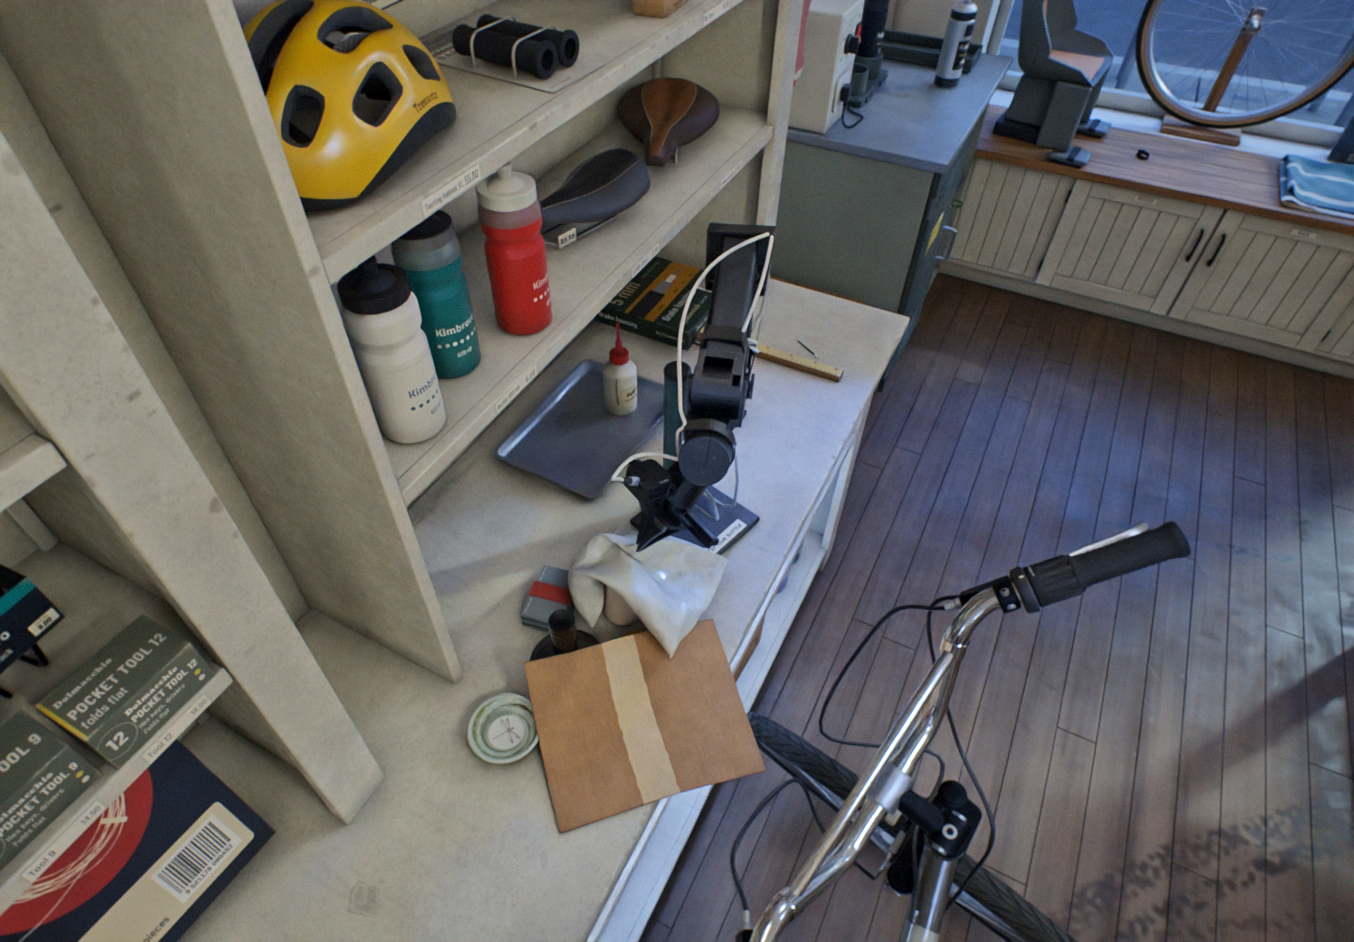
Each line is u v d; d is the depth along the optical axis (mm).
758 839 1736
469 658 1117
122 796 802
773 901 724
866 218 2285
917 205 2190
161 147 601
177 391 858
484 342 1010
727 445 956
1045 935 1042
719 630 1149
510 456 1388
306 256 612
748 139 1420
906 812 808
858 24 2102
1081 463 2523
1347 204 2533
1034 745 1880
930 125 2238
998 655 2046
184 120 566
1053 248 2947
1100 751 1870
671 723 1042
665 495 992
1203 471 2499
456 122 814
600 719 1038
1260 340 2832
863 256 2367
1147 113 3037
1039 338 2975
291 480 898
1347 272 2567
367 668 1106
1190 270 2793
